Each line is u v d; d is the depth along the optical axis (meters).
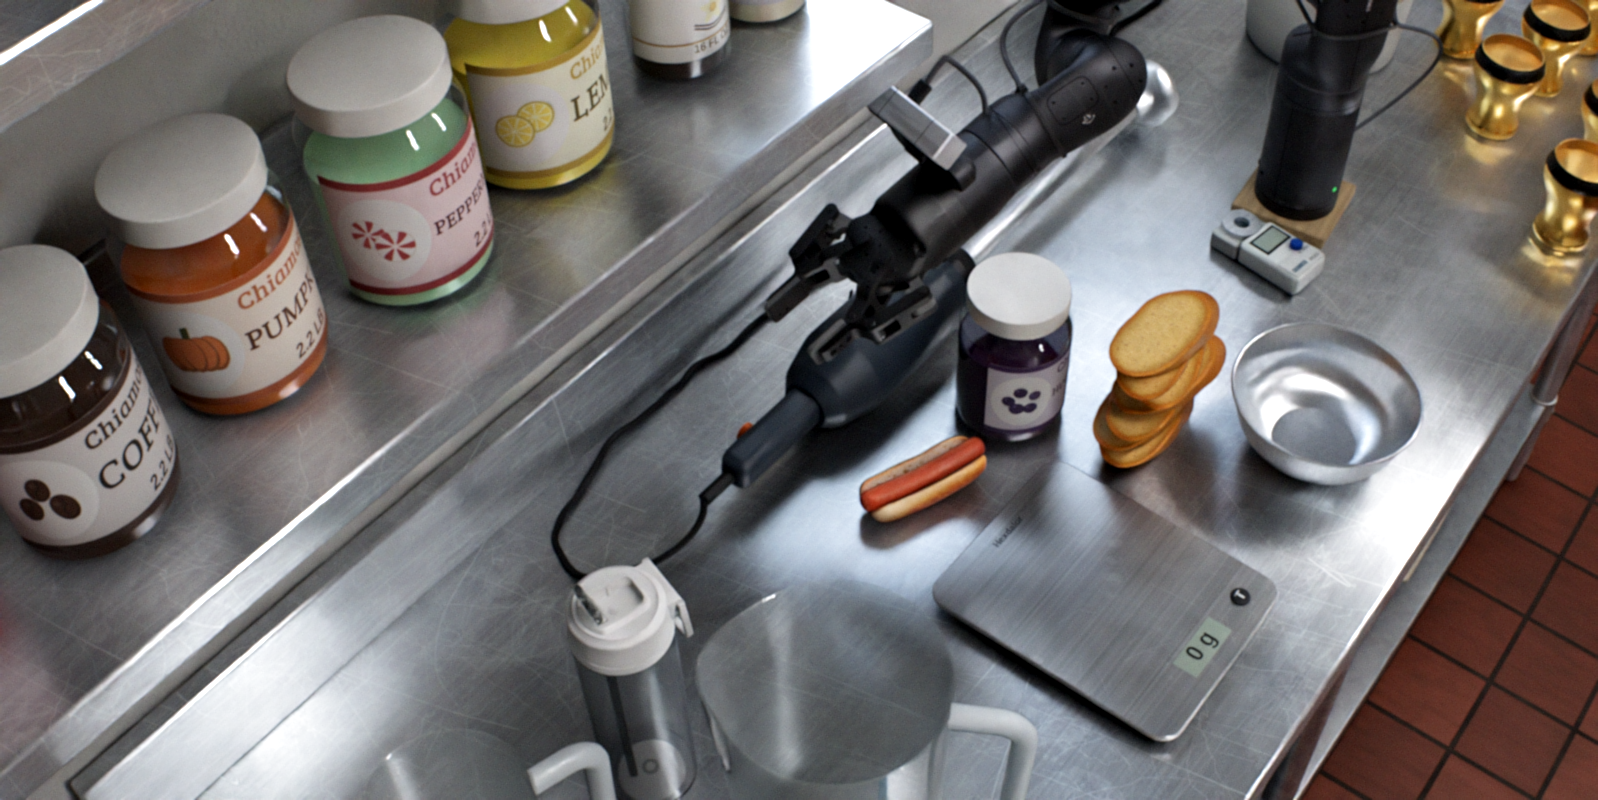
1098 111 1.307
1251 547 1.448
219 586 0.840
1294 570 1.432
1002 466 1.506
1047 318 1.416
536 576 1.415
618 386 1.499
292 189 1.052
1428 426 1.547
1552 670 2.430
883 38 1.167
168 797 1.229
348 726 1.310
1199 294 1.459
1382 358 1.521
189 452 0.900
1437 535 2.349
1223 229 1.694
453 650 1.362
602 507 1.467
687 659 1.361
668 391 1.552
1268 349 1.538
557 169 1.035
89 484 0.803
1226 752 1.309
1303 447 1.522
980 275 1.450
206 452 0.900
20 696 0.789
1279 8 1.870
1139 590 1.393
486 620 1.383
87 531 0.823
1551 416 2.780
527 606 1.394
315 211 1.038
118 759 1.169
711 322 1.580
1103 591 1.392
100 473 0.805
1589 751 2.334
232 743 1.268
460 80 0.991
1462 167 1.811
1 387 0.744
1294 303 1.656
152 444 0.837
